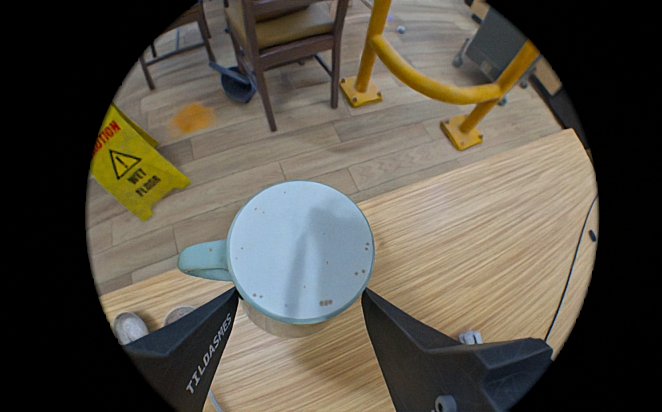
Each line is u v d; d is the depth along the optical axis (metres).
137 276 0.888
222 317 0.091
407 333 0.078
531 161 0.390
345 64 1.465
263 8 0.664
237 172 1.111
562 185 0.384
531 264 0.319
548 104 1.699
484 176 0.360
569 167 0.406
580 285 0.319
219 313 0.088
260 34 0.825
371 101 1.348
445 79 1.555
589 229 0.362
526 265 0.317
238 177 1.101
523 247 0.326
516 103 1.601
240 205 1.057
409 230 0.311
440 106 1.446
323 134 1.248
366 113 1.338
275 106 1.273
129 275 0.882
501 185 0.359
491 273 0.305
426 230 0.314
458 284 0.294
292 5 0.706
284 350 0.244
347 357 0.250
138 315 0.231
